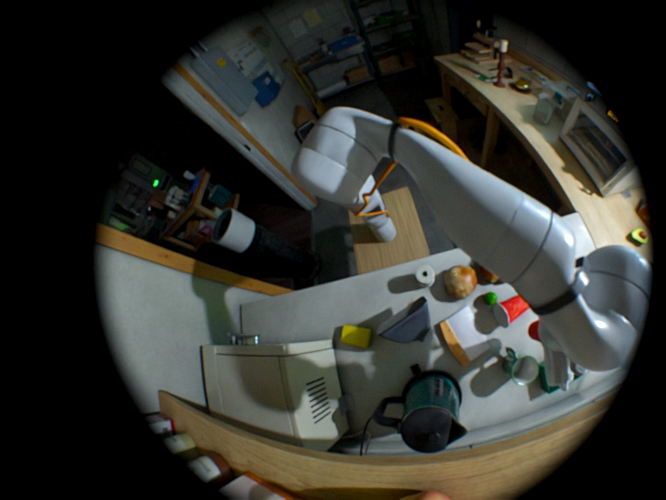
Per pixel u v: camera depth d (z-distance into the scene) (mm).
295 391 381
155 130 2145
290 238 2035
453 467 123
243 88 934
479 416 423
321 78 2642
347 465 152
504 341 475
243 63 946
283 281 1898
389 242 874
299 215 2094
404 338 466
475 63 897
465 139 1586
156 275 460
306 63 2111
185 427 239
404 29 1929
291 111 1868
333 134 173
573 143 500
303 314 701
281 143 1568
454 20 1144
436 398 349
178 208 1694
